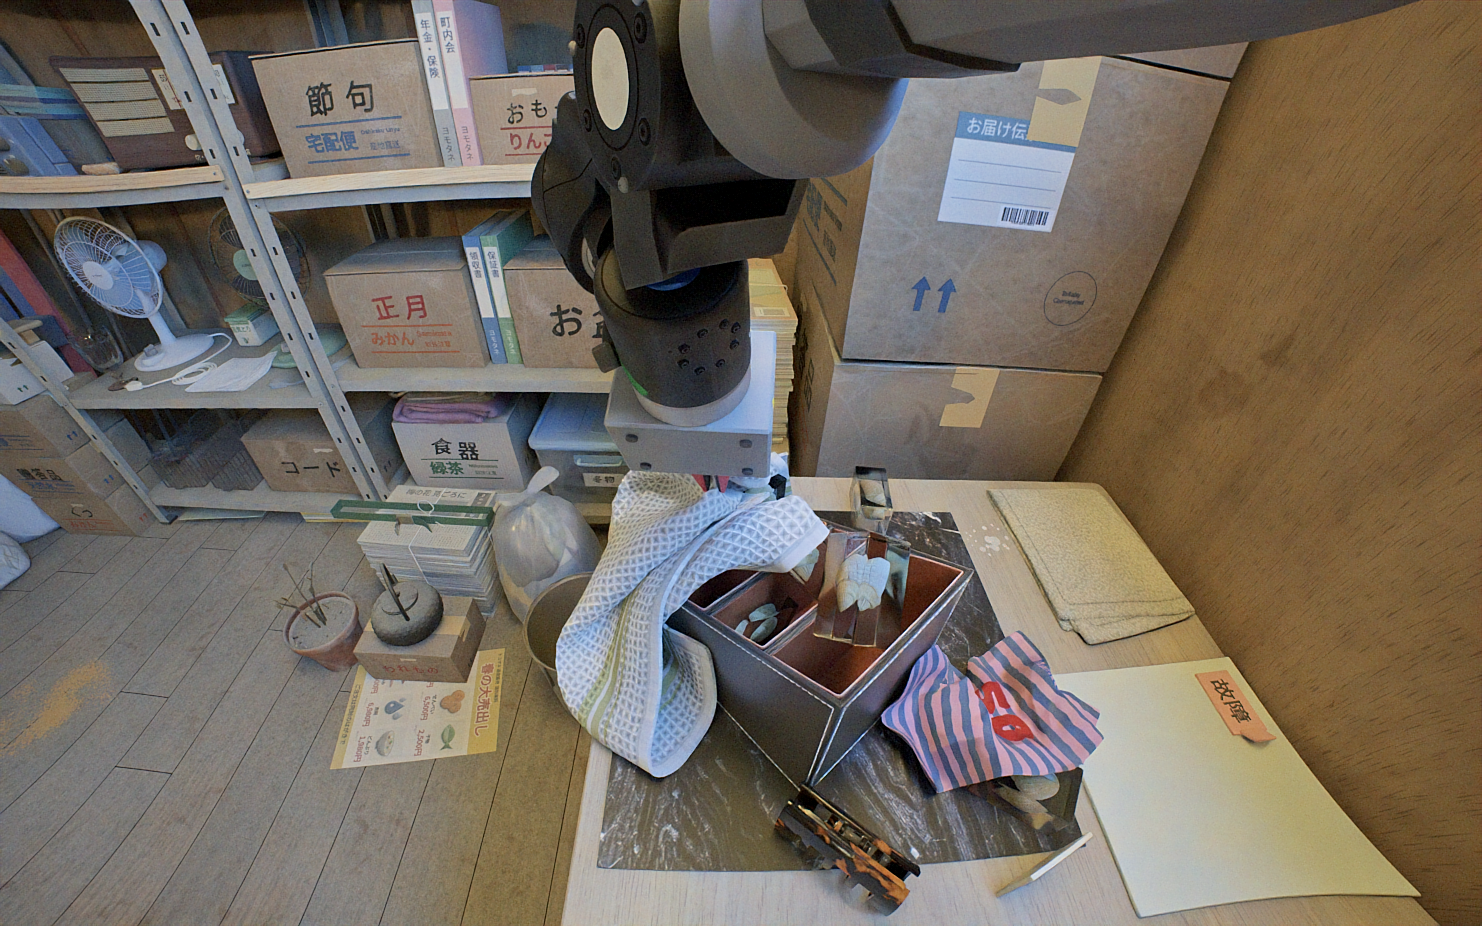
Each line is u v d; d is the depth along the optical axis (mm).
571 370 1215
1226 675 379
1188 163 406
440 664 1107
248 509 1453
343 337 1427
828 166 110
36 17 1027
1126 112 384
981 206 440
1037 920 265
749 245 162
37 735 973
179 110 954
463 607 1198
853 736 323
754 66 90
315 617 1140
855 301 505
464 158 945
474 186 912
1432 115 270
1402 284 281
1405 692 276
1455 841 258
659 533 361
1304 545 344
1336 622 317
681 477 389
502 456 1437
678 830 307
